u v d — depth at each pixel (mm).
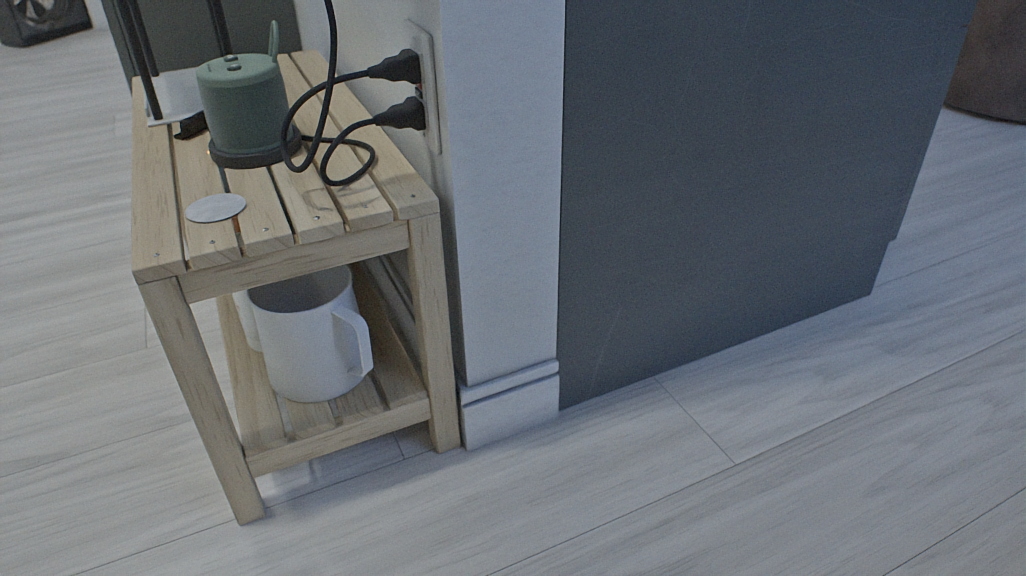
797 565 723
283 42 1311
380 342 871
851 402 920
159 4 1184
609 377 926
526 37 610
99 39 2539
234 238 604
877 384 948
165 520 780
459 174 655
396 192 671
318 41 1142
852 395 931
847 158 903
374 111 888
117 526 773
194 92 916
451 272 747
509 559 736
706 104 745
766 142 818
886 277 1163
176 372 633
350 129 641
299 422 758
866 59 818
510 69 620
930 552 730
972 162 1537
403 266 978
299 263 637
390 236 665
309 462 850
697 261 878
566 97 662
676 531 761
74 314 1110
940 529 753
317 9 1074
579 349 868
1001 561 717
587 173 723
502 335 795
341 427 769
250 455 733
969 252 1224
